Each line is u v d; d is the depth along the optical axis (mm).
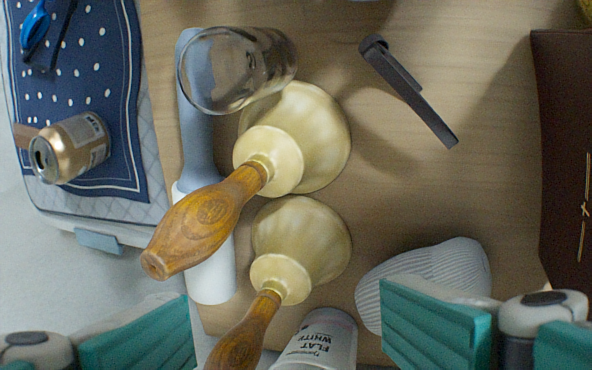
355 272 285
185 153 250
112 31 333
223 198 148
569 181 158
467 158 224
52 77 385
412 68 214
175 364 82
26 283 480
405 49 210
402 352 86
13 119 447
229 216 146
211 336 392
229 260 284
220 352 170
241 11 231
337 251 266
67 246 600
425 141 229
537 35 164
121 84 355
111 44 340
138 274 515
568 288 161
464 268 208
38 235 645
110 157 398
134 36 327
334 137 234
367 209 261
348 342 271
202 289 282
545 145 194
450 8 191
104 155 374
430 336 67
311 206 265
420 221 252
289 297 237
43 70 364
